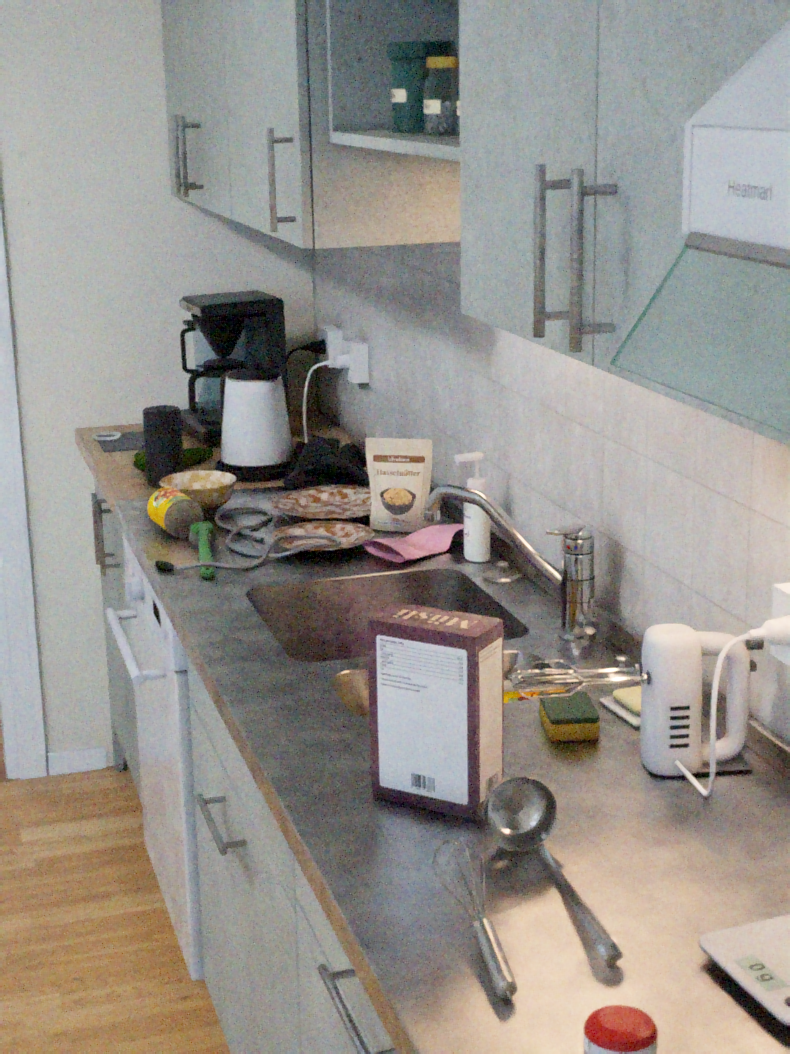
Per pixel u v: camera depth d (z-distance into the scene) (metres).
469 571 2.843
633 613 2.430
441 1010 1.525
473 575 2.820
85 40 3.835
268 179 2.731
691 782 1.980
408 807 1.942
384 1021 1.567
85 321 3.997
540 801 1.858
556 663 2.399
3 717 4.188
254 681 2.352
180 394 4.108
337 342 3.896
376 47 2.663
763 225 1.061
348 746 2.120
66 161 3.891
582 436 2.552
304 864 1.859
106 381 4.048
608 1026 1.385
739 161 1.084
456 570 2.854
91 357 4.022
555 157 1.661
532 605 2.658
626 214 1.512
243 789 2.424
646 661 2.001
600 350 1.598
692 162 1.147
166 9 3.782
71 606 4.165
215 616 2.635
